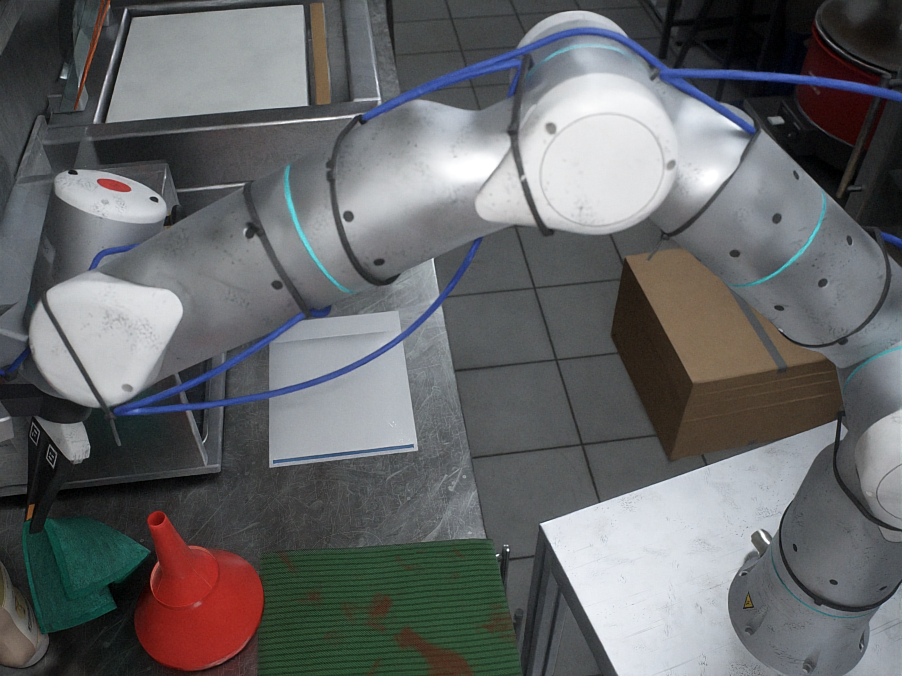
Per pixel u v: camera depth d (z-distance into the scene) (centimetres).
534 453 221.6
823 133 236.8
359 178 55.7
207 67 131.1
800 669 92.3
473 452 221.8
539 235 281.6
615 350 246.4
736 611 97.2
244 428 119.1
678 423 210.0
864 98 222.4
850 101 225.9
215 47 135.4
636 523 106.6
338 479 113.3
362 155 56.0
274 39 137.1
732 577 101.5
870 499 69.6
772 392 207.6
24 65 156.0
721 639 96.2
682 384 203.9
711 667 94.0
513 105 53.9
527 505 210.8
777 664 93.1
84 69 109.9
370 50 131.5
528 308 258.2
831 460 76.7
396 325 132.5
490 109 55.4
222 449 116.6
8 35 79.7
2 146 142.5
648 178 52.8
